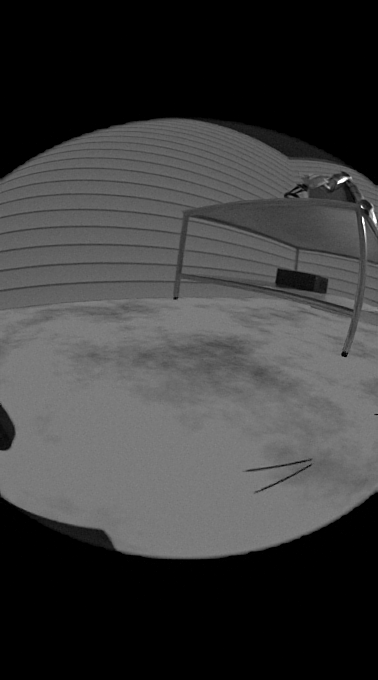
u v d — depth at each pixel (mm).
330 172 1460
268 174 1823
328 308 863
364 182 1029
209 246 1846
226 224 1714
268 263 2345
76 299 1429
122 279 1561
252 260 2190
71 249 1262
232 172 1594
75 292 1406
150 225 1489
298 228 1410
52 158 681
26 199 857
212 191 1606
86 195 1112
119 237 1410
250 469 282
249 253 2131
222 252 1946
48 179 849
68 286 1360
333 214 812
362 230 600
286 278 1862
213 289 2054
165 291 1796
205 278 1451
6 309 1149
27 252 1088
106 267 1458
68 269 1312
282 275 1888
